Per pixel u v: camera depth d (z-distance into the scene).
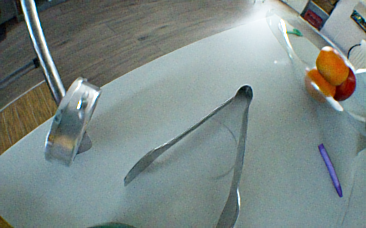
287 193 0.182
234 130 0.212
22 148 0.145
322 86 0.242
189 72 0.245
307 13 3.064
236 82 0.256
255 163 0.194
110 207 0.143
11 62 1.093
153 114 0.200
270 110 0.243
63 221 0.124
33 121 0.779
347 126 0.281
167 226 0.144
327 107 0.290
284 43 0.376
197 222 0.151
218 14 2.066
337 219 0.170
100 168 0.159
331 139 0.246
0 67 1.041
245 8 2.452
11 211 0.109
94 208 0.138
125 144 0.176
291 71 0.315
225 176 0.180
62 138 0.105
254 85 0.262
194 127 0.181
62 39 1.327
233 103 0.233
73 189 0.142
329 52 0.212
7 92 0.956
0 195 0.112
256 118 0.229
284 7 3.317
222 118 0.217
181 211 0.154
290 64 0.328
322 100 0.256
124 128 0.185
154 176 0.166
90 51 1.305
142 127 0.190
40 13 1.509
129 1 1.847
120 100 0.201
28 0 0.392
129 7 1.765
